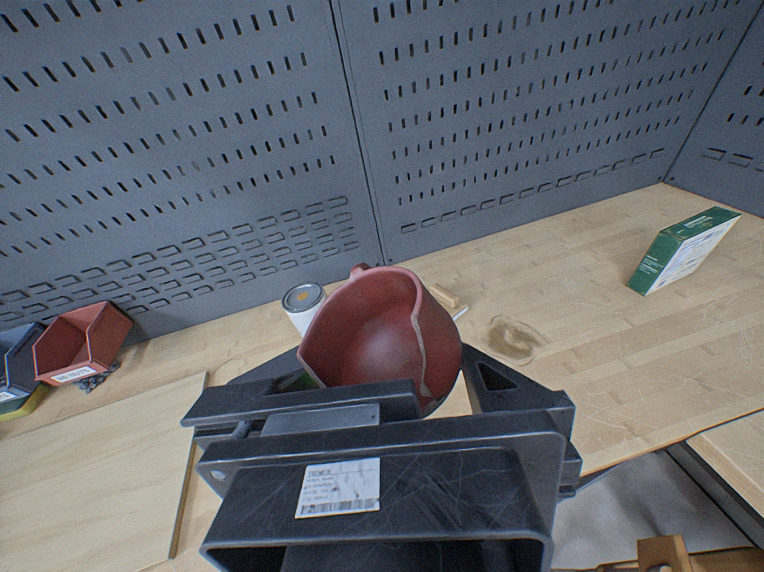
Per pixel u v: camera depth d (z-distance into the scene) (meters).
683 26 0.523
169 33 0.372
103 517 0.414
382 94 0.477
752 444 0.349
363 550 0.060
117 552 0.379
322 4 0.389
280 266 0.654
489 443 0.070
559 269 0.618
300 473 0.076
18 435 0.567
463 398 0.456
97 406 0.583
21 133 0.401
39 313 0.586
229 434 0.102
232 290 0.665
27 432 0.569
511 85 0.518
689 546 0.916
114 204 0.488
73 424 0.544
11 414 0.588
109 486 0.445
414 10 0.417
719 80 0.667
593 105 0.581
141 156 0.452
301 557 0.065
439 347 0.116
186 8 0.362
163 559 0.365
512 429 0.070
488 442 0.070
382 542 0.061
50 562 0.386
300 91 0.447
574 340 0.492
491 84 0.508
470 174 0.617
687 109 0.643
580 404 0.418
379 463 0.074
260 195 0.538
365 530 0.061
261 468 0.080
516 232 0.739
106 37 0.362
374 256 0.702
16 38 0.345
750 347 0.431
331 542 0.062
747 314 0.468
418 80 0.477
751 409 0.375
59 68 0.369
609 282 0.567
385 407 0.091
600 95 0.571
